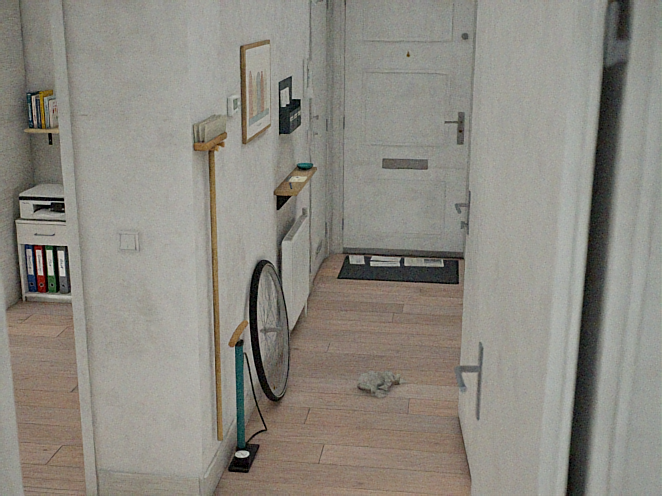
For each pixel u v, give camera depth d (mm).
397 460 3916
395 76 6604
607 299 1336
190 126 3157
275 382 4693
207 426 3565
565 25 1338
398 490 3679
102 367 3459
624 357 1340
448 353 5087
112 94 3163
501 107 1975
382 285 6267
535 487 1506
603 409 1379
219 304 3675
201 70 3265
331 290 6154
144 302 3363
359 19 6528
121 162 3226
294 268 4948
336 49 6592
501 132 1968
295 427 4208
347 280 6371
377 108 6685
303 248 5245
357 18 6528
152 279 3333
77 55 3142
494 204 2057
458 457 3945
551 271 1407
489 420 2074
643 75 1241
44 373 4784
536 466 1500
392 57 6571
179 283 3323
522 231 1677
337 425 4230
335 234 6973
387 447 4028
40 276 5858
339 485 3714
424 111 6645
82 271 3361
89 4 3088
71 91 3179
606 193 1439
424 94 6612
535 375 1524
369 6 6495
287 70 4976
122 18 3086
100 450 3560
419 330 5432
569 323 1387
